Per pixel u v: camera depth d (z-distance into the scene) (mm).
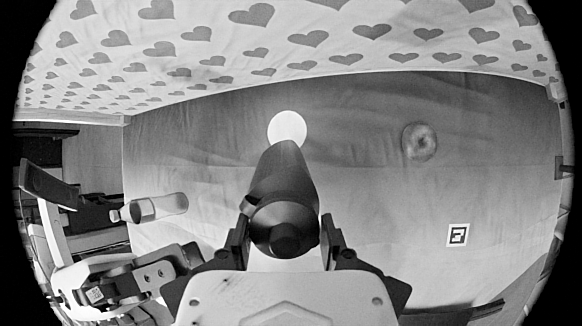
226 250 136
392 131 420
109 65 307
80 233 998
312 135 482
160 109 675
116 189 2142
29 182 89
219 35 290
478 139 350
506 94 313
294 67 433
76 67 260
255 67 427
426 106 392
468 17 185
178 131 637
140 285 112
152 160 693
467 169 361
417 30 256
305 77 485
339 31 288
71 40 171
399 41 298
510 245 304
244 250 148
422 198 398
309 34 301
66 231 938
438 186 385
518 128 304
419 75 394
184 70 408
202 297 86
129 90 473
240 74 462
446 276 369
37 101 296
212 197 587
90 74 315
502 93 318
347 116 453
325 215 169
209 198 591
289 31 292
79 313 75
